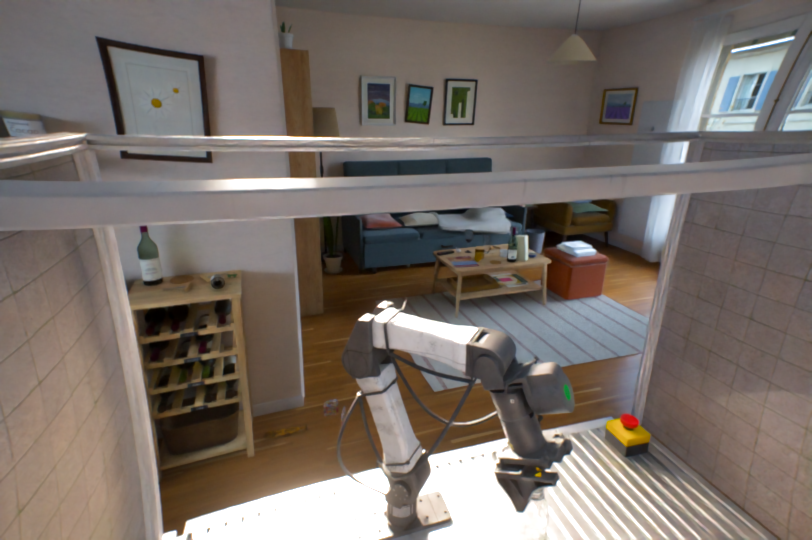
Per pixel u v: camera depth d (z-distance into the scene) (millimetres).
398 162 5174
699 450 1103
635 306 4029
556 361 3130
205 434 2198
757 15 4213
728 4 4400
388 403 841
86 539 659
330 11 4553
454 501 1011
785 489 968
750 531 1000
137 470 834
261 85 2054
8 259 497
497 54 5294
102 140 668
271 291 2365
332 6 4314
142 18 1857
